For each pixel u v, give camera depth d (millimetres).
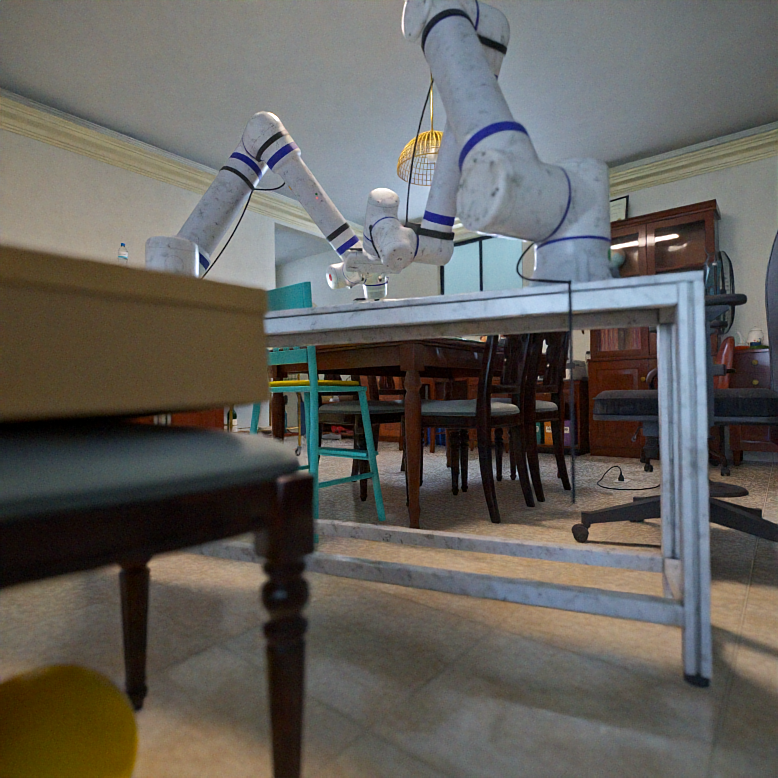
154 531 437
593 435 4003
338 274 1945
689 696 827
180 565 1512
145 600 813
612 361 3913
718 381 3055
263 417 4555
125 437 487
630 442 3825
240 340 524
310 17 2484
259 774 669
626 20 2525
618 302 910
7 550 364
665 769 667
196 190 4060
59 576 385
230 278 4313
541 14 2481
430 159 2674
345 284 1982
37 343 379
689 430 861
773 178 3548
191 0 2364
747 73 2954
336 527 1453
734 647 984
